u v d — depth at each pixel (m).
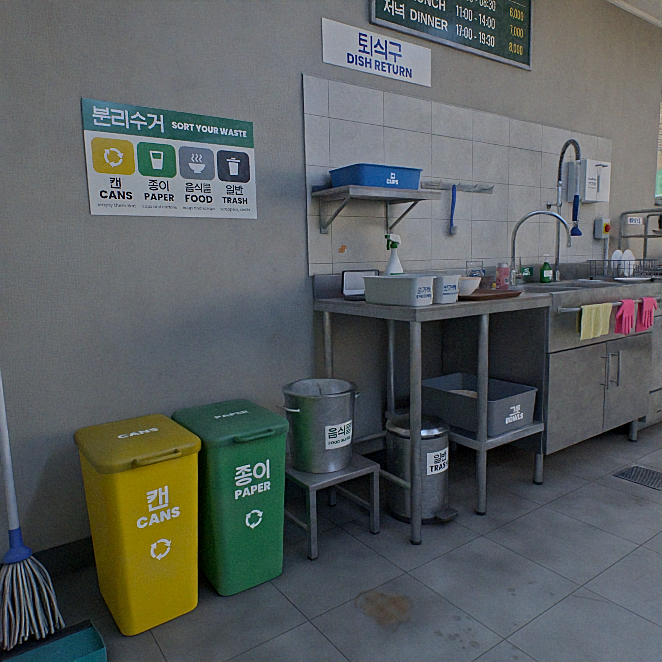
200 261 2.043
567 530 2.065
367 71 2.409
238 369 2.182
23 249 1.698
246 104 2.091
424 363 2.813
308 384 2.154
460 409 2.321
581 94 3.412
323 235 2.352
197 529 1.631
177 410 1.890
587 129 3.490
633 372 2.819
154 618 1.567
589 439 3.060
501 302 2.099
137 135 1.862
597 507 2.245
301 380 2.142
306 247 2.316
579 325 2.385
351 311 2.136
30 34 1.654
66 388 1.811
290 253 2.272
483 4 2.792
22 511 1.769
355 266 2.472
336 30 2.293
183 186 1.974
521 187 3.133
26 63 1.655
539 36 3.108
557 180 3.336
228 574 1.693
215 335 2.109
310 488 1.857
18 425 1.738
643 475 2.543
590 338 2.393
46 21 1.675
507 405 2.246
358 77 2.389
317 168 2.300
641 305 2.708
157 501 1.522
